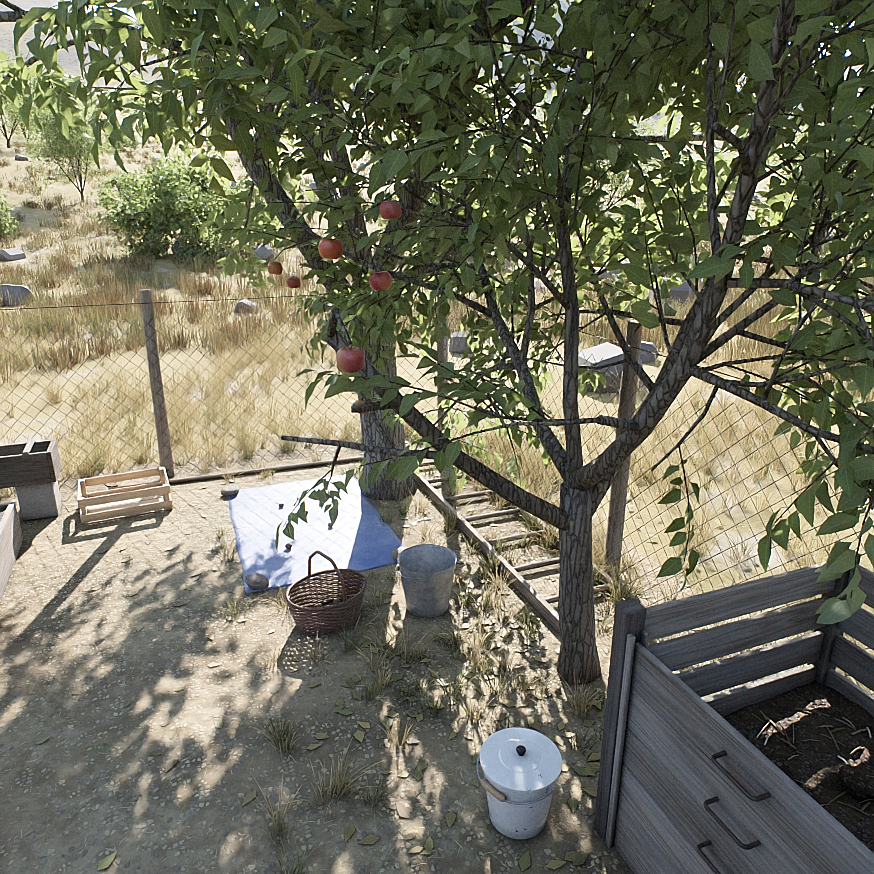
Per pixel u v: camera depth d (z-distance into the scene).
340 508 4.168
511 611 3.118
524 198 2.203
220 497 4.325
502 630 2.969
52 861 1.934
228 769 2.248
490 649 2.753
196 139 2.601
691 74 3.089
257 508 4.167
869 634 1.997
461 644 2.885
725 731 1.484
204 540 3.774
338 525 3.948
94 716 2.480
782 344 1.792
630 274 2.091
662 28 2.291
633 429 1.961
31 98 3.182
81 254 16.651
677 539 1.580
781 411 1.518
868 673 2.016
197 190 15.663
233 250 4.388
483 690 2.604
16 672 2.712
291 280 3.577
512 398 2.021
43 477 3.927
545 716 2.481
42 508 4.009
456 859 1.940
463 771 2.240
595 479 2.275
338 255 2.199
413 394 1.906
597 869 1.911
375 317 3.699
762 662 2.043
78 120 3.362
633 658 1.774
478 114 2.950
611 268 2.491
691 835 1.638
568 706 2.530
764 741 1.951
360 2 1.910
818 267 1.452
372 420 4.150
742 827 1.471
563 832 2.023
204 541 3.763
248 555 3.610
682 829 1.668
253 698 2.570
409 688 2.598
